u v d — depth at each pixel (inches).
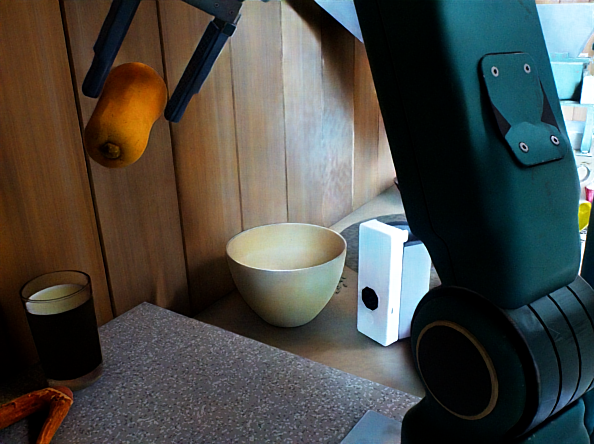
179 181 29.76
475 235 8.09
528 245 7.94
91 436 19.30
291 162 39.43
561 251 8.39
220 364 23.32
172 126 28.53
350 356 28.19
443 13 7.65
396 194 54.41
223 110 31.84
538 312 8.19
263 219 37.63
